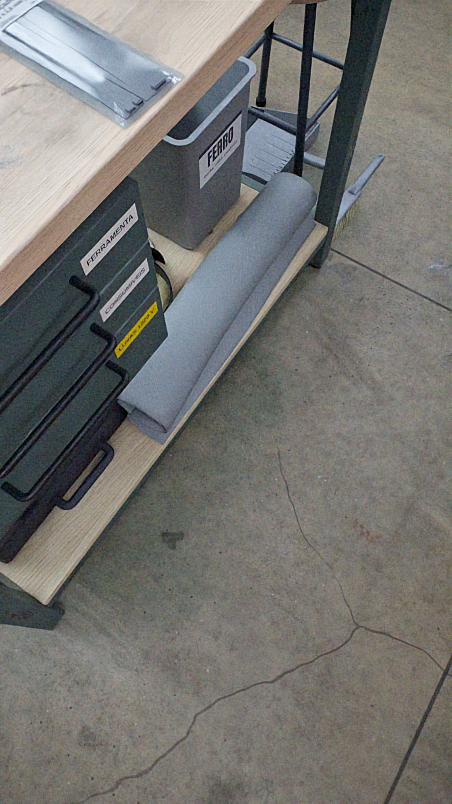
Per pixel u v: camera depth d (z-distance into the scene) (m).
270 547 1.152
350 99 0.990
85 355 0.636
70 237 0.521
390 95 1.647
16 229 0.415
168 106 0.471
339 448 1.233
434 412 1.266
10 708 1.044
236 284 1.094
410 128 1.598
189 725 1.031
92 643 1.084
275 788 0.995
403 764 1.008
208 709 1.041
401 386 1.291
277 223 1.142
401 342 1.335
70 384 0.642
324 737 1.024
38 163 0.439
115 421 1.048
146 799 0.990
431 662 1.070
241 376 1.302
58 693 1.052
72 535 1.004
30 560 0.988
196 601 1.112
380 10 0.851
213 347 1.063
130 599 1.114
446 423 1.255
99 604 1.111
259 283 1.189
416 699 1.047
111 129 0.453
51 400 0.625
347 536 1.160
